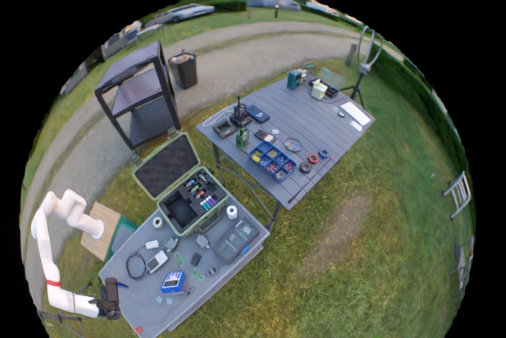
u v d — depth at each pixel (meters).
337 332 1.367
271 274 1.516
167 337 1.348
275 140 1.003
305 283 1.496
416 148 1.993
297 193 0.912
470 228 1.624
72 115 2.271
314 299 1.459
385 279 1.487
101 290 0.574
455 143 1.500
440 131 1.922
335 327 1.380
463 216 1.714
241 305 1.431
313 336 1.364
